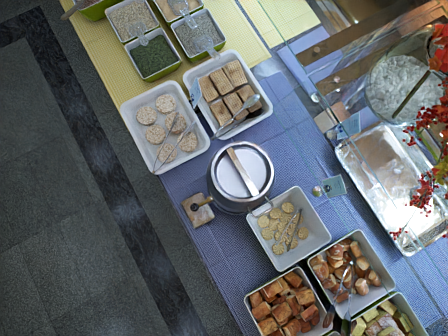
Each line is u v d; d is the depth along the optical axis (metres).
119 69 1.353
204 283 2.033
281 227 1.192
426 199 0.465
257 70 1.356
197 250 1.205
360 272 1.140
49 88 2.297
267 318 1.058
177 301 2.011
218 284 1.180
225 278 1.184
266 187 0.784
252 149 0.834
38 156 2.196
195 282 2.034
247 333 1.147
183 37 1.299
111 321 1.985
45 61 2.340
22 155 2.197
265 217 1.206
